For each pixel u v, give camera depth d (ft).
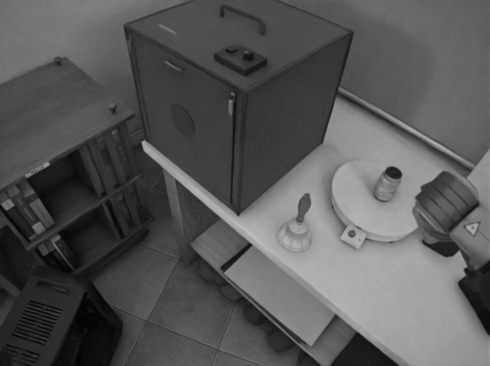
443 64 2.745
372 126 3.551
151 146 3.183
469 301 2.296
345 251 2.558
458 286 2.385
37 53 4.073
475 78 2.610
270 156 2.557
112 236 4.482
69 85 3.617
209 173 2.659
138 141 6.380
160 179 5.893
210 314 4.424
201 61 2.015
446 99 2.892
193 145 2.589
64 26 4.138
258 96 1.952
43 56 4.156
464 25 2.456
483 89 2.608
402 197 2.764
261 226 2.672
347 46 2.513
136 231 4.594
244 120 1.970
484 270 0.903
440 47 2.685
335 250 2.560
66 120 3.230
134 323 4.273
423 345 2.097
